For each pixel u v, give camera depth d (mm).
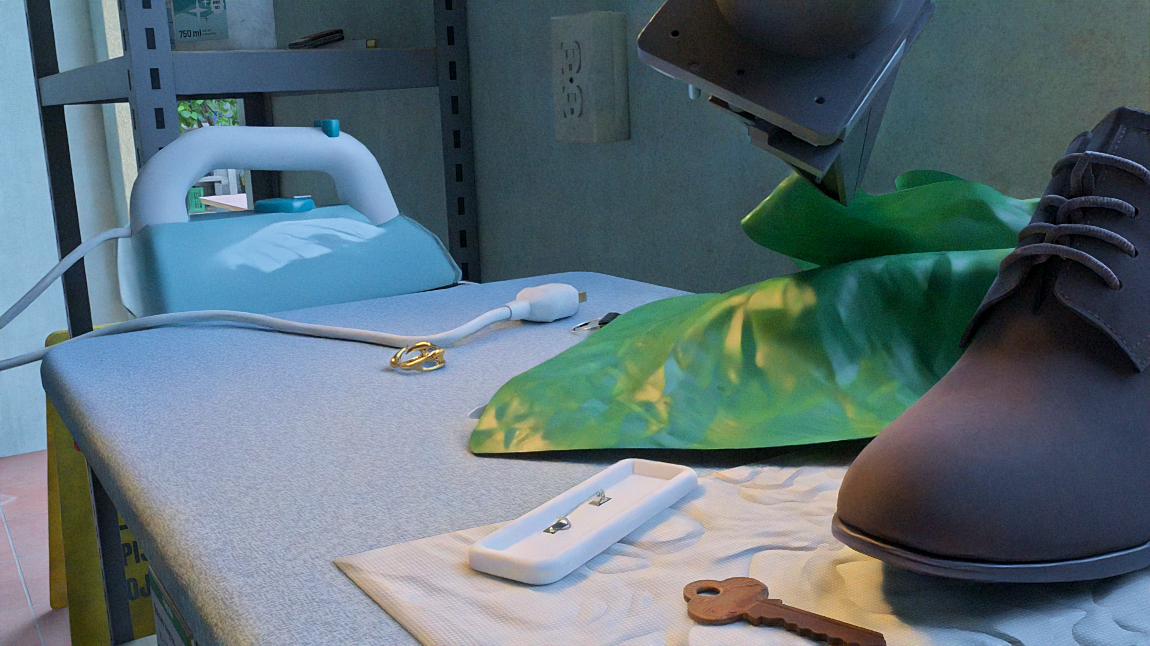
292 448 421
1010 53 656
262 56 1129
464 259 1282
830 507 338
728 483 362
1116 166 304
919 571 262
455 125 1250
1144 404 288
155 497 378
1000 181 675
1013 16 651
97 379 542
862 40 349
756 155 860
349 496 367
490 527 333
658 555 309
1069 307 294
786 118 342
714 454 394
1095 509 267
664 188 969
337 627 275
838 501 283
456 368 535
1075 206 304
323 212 768
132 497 392
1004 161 670
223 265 707
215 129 731
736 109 363
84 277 1809
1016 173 664
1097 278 295
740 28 355
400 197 1476
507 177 1213
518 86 1164
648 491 352
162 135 1087
